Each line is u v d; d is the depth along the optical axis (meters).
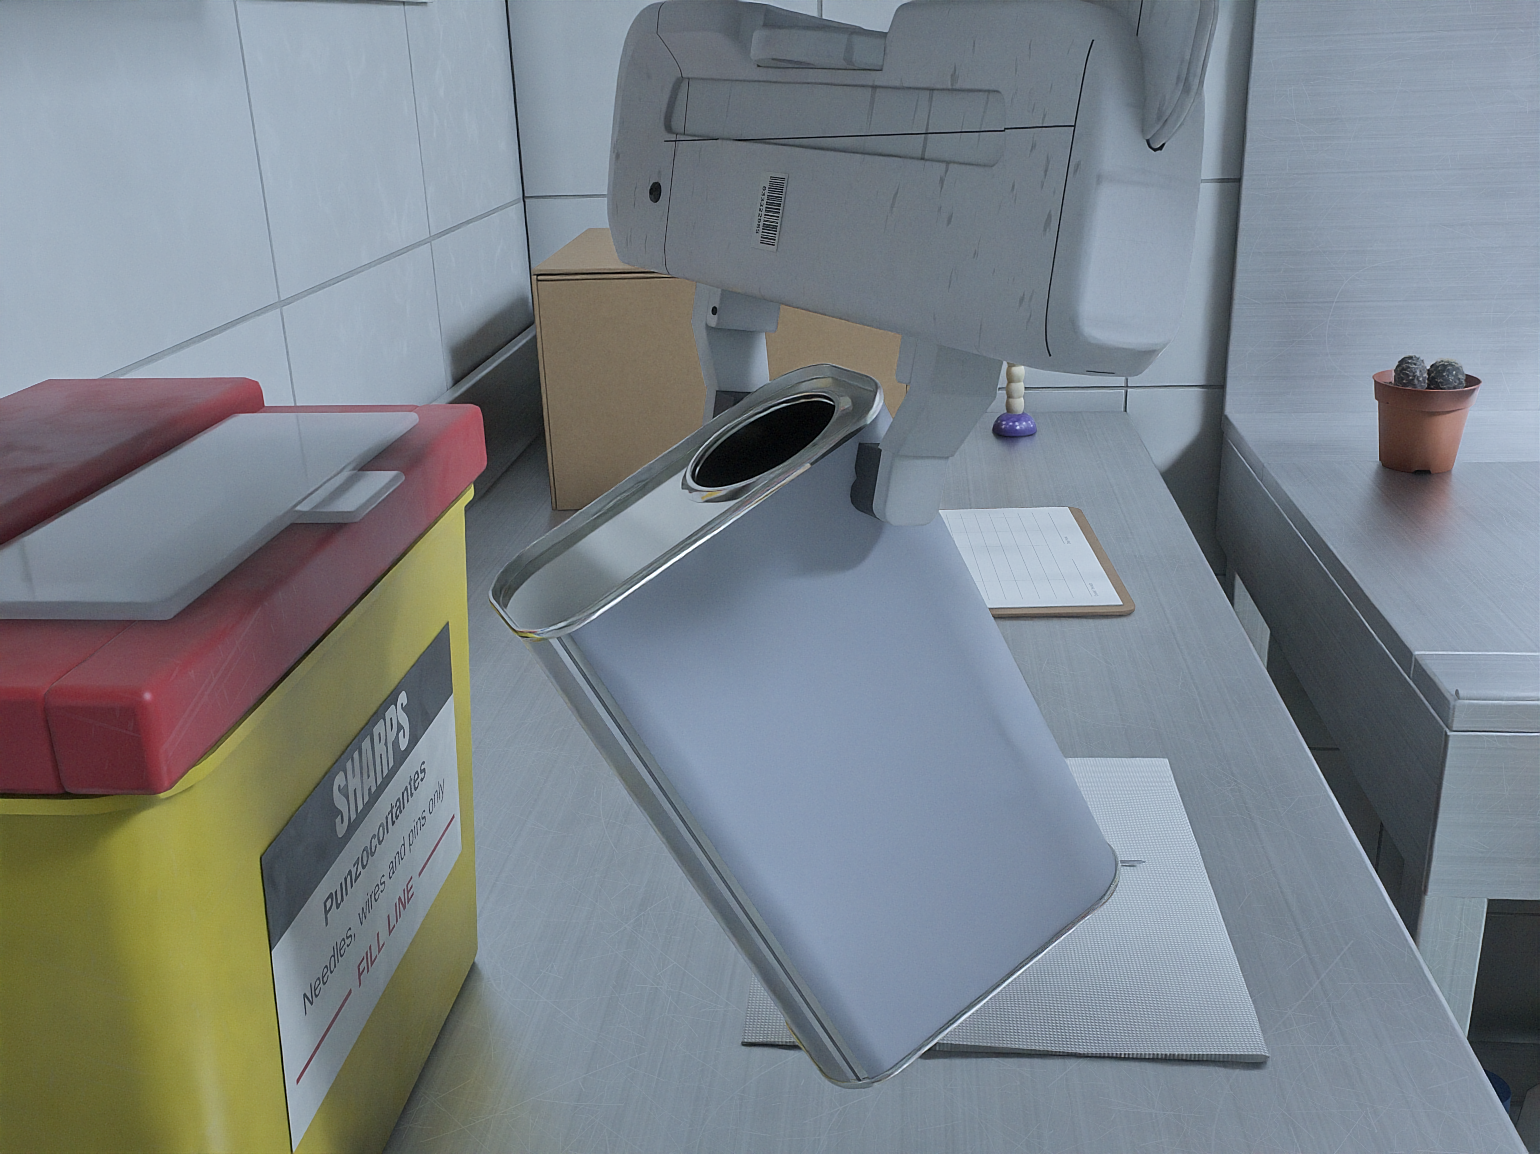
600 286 1.164
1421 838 0.889
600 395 1.195
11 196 0.642
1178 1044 0.562
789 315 1.162
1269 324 1.425
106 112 0.717
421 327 1.169
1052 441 1.382
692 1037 0.579
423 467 0.507
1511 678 0.863
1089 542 1.102
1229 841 0.703
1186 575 1.039
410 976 0.537
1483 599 0.979
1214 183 1.401
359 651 0.465
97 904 0.355
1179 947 0.616
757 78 0.383
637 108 0.428
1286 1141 0.516
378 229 1.076
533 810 0.754
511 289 1.427
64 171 0.682
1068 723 0.827
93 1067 0.377
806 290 0.367
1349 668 1.036
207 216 0.818
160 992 0.368
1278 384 1.444
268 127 0.894
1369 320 1.414
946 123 0.327
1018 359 0.308
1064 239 0.295
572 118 1.438
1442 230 1.379
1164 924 0.631
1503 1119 0.523
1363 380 1.434
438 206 1.210
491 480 1.303
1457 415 1.224
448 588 0.556
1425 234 1.382
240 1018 0.393
